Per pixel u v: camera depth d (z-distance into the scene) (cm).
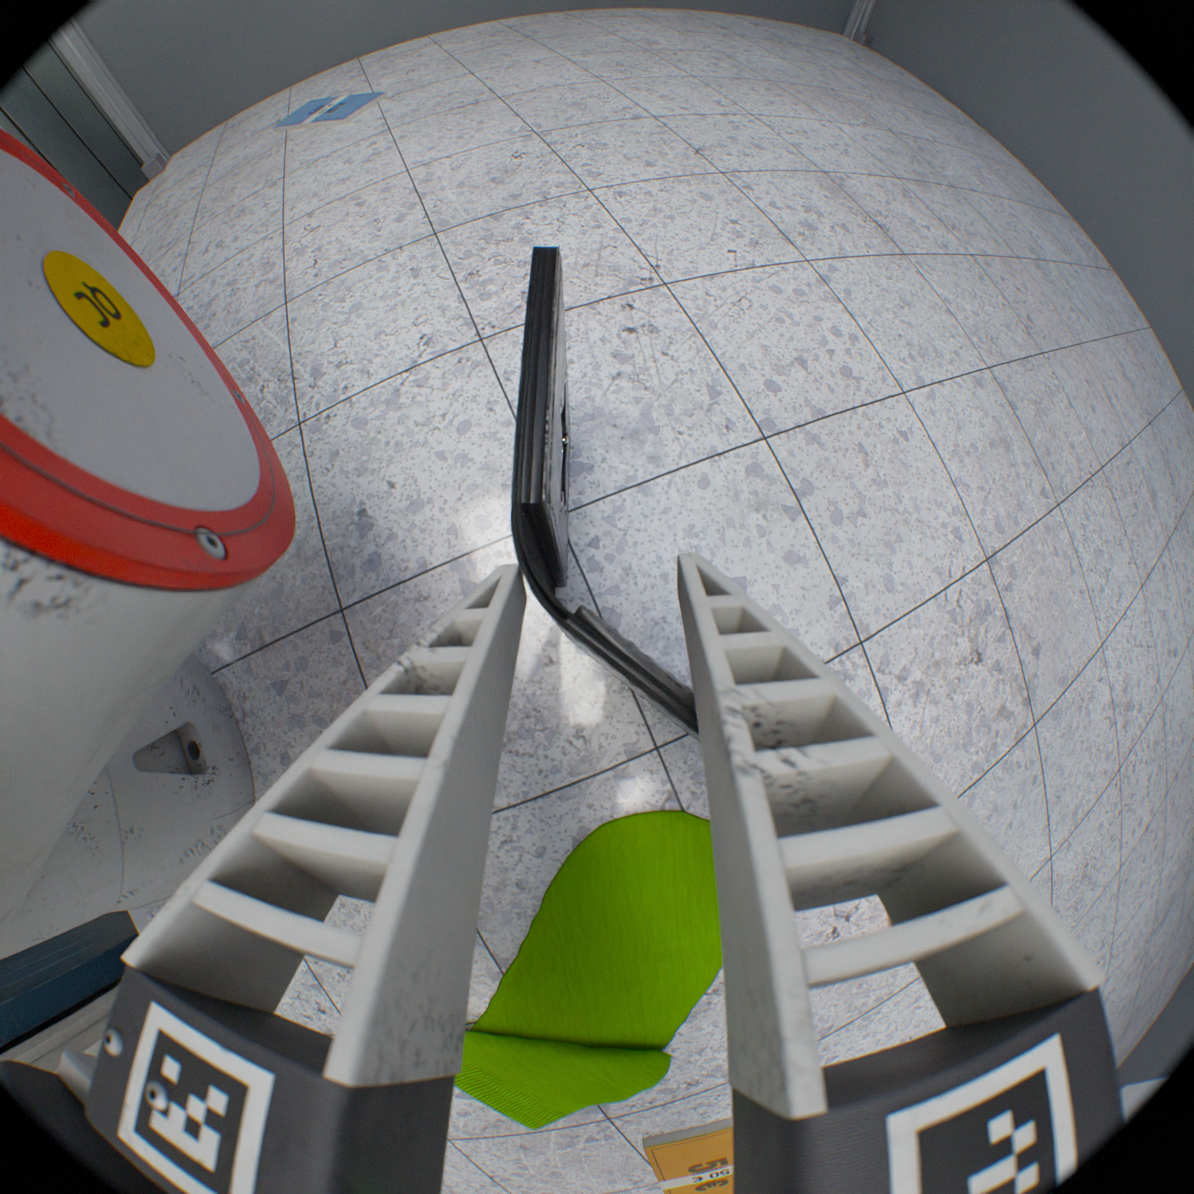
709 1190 11.3
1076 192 23.9
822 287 21.3
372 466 19.4
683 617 8.8
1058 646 17.8
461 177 23.0
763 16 34.1
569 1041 14.8
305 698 17.7
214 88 23.3
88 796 8.8
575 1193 12.1
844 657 17.9
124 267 5.0
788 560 18.6
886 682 17.7
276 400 20.1
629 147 23.6
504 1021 15.0
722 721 5.3
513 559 18.7
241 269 22.2
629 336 20.4
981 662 17.8
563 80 26.2
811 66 29.4
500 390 19.9
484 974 15.7
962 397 20.2
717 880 5.2
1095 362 21.7
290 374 20.4
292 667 17.9
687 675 17.9
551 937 15.9
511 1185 12.3
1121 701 17.1
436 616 18.3
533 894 16.4
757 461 19.4
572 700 17.8
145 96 17.3
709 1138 12.7
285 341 20.8
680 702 7.6
